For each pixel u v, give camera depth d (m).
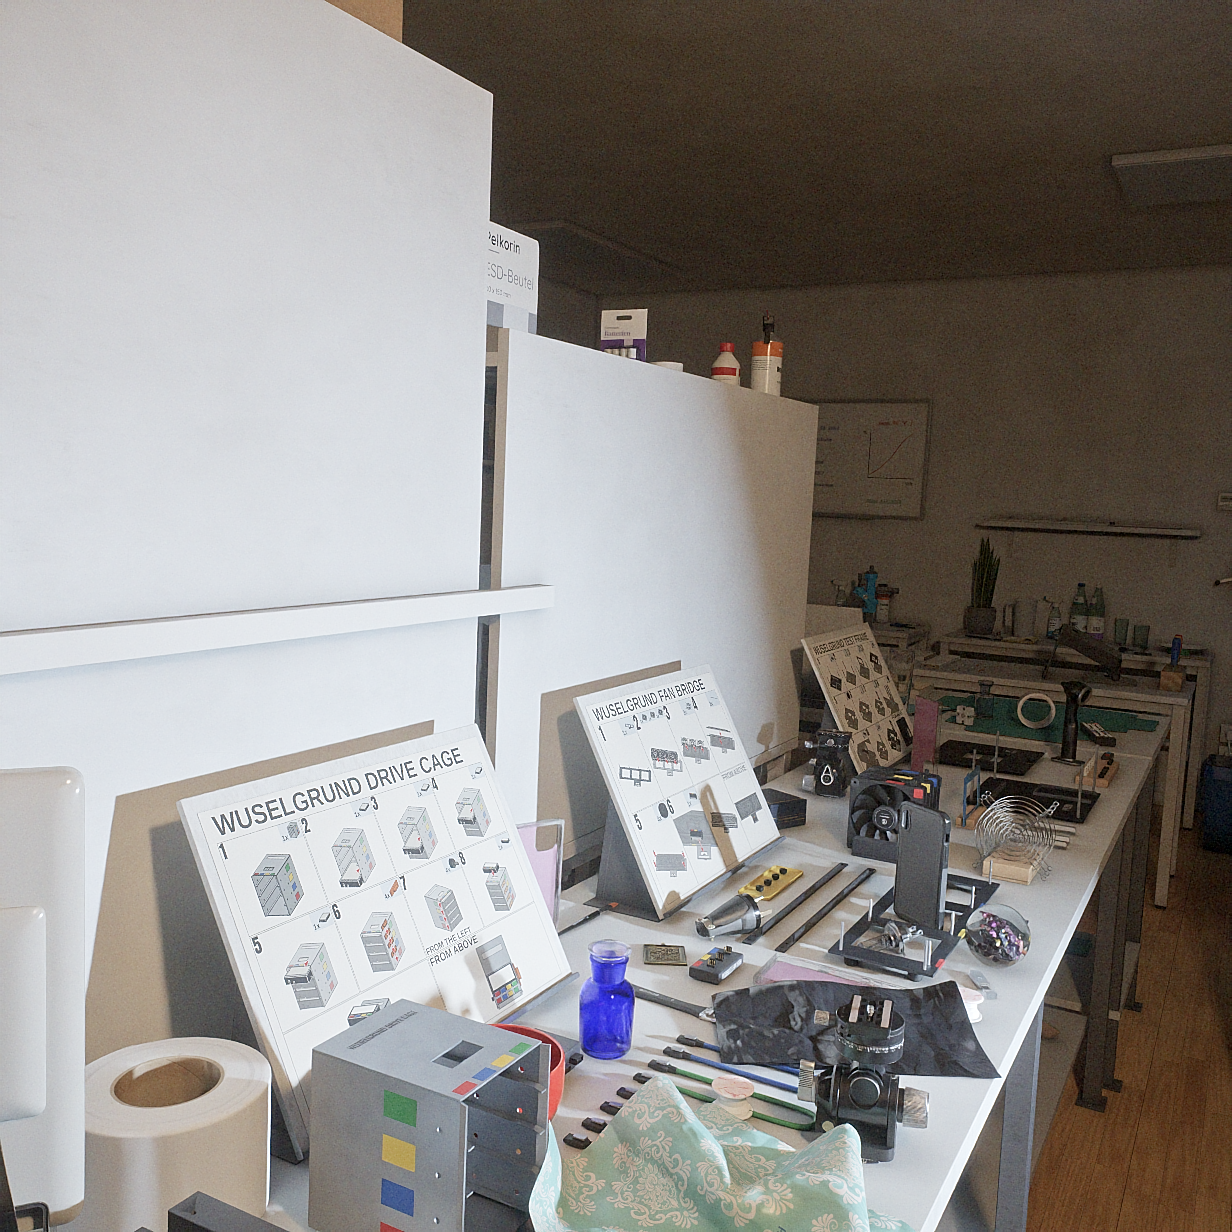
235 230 1.108
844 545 6.517
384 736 1.365
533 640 1.629
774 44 3.084
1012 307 6.002
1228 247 5.204
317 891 1.120
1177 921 4.186
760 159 4.130
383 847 1.213
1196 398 5.635
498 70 3.365
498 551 1.546
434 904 1.241
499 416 1.529
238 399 1.129
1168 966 3.767
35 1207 0.776
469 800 1.354
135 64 1.000
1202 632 5.698
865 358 6.383
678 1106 1.006
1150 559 5.782
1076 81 3.267
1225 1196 2.517
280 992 1.041
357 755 1.236
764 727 2.444
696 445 2.032
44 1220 0.769
